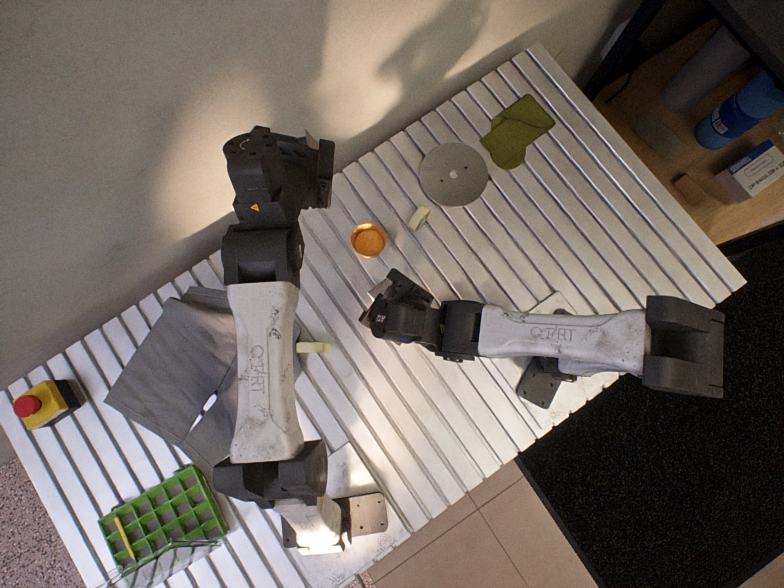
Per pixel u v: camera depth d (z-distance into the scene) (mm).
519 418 830
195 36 523
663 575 1415
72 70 476
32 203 600
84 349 847
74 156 573
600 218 884
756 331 1546
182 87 575
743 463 1471
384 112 920
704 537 1433
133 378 834
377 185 901
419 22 735
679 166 1448
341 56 697
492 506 1460
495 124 918
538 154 909
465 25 818
